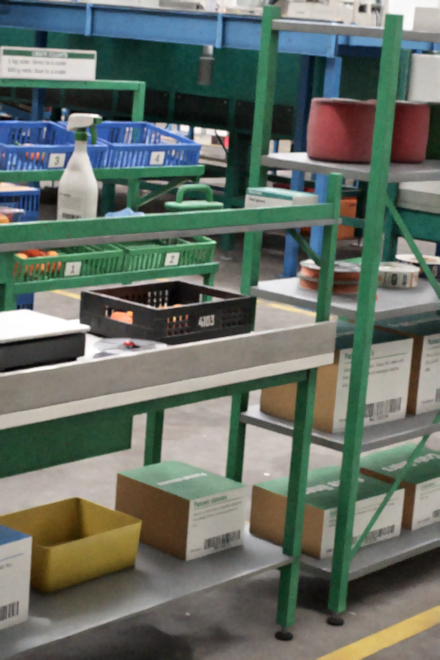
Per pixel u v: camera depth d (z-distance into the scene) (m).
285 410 4.579
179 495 4.161
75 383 3.421
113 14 10.291
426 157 4.790
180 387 3.704
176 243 7.385
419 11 4.813
